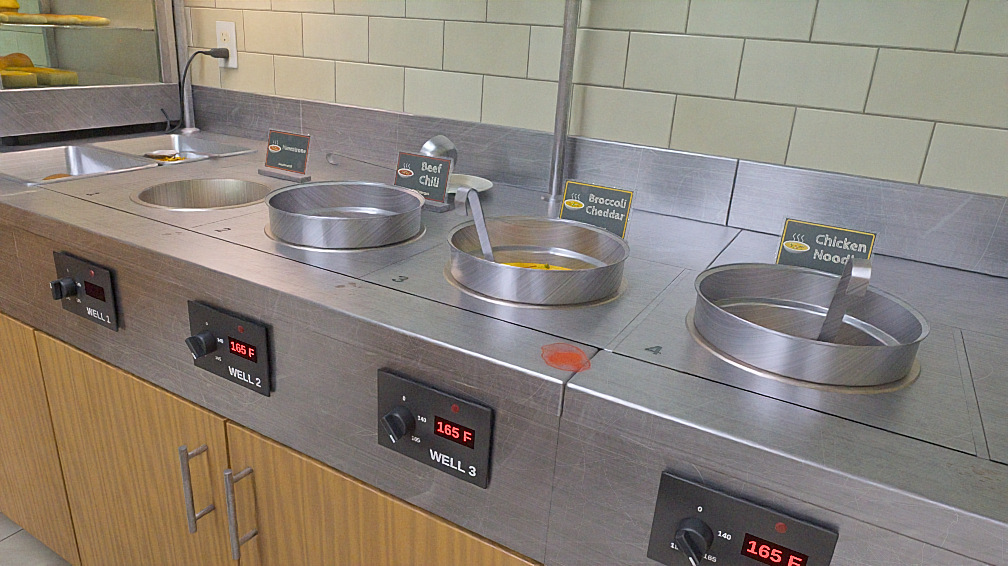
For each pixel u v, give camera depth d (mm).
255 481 955
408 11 1428
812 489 530
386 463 804
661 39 1186
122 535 1225
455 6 1370
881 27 1018
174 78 1773
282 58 1642
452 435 725
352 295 787
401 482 800
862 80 1050
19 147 1478
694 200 1213
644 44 1203
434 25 1405
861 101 1058
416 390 734
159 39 1713
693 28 1154
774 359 654
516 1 1301
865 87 1050
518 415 683
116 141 1591
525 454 693
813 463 524
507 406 687
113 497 1200
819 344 625
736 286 841
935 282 968
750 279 843
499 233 983
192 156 1706
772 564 577
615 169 1271
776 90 1115
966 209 1009
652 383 629
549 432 669
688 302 832
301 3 1566
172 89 1776
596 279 799
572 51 1203
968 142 1003
